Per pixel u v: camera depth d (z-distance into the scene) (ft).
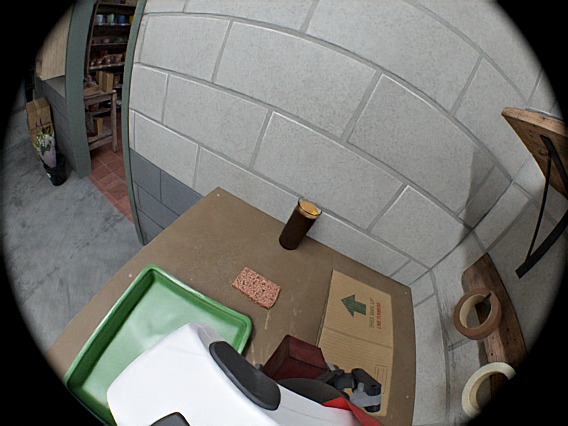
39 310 1.414
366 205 1.709
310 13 1.064
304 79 1.355
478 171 1.170
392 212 1.650
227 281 1.324
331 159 1.613
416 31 0.883
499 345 0.533
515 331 0.476
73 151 3.545
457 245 1.562
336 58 1.200
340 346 1.135
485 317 0.784
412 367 1.118
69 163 4.188
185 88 1.684
